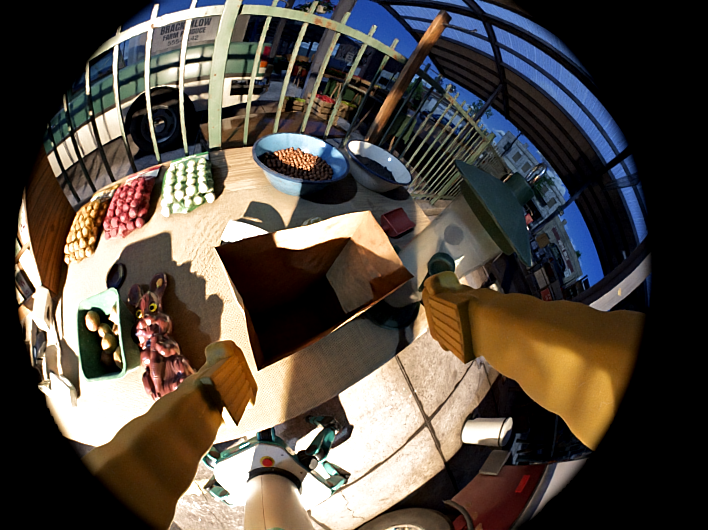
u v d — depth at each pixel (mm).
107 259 164
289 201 373
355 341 282
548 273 2727
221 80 302
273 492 208
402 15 2376
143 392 121
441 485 588
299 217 361
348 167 381
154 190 263
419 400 980
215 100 355
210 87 303
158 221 243
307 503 259
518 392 1338
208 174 292
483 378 1245
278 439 420
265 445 361
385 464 686
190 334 198
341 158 406
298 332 259
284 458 353
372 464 675
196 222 276
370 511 438
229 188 337
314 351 253
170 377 126
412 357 1127
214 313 226
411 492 555
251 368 211
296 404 207
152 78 423
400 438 807
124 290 168
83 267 121
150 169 271
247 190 350
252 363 215
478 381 1209
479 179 123
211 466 257
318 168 397
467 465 710
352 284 170
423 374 1088
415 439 819
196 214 282
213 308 228
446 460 741
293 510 153
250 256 99
